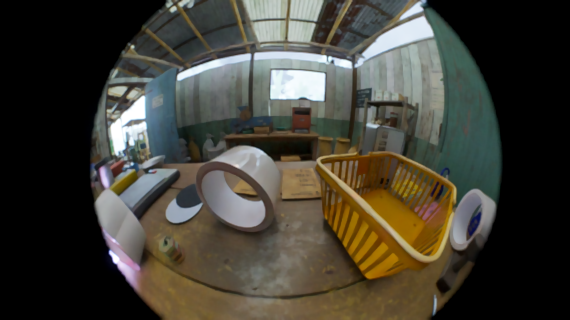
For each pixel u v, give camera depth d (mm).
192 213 127
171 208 121
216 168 90
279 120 2403
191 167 272
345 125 2580
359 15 813
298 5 818
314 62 1946
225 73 1818
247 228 121
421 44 367
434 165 714
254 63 1833
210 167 89
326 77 2116
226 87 1957
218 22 854
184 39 819
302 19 1153
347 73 2076
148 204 99
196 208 139
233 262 84
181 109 1912
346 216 147
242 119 1919
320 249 108
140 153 1684
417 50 481
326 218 142
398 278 53
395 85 1099
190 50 1246
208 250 88
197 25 671
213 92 1944
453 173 143
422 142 869
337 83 2171
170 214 110
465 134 89
